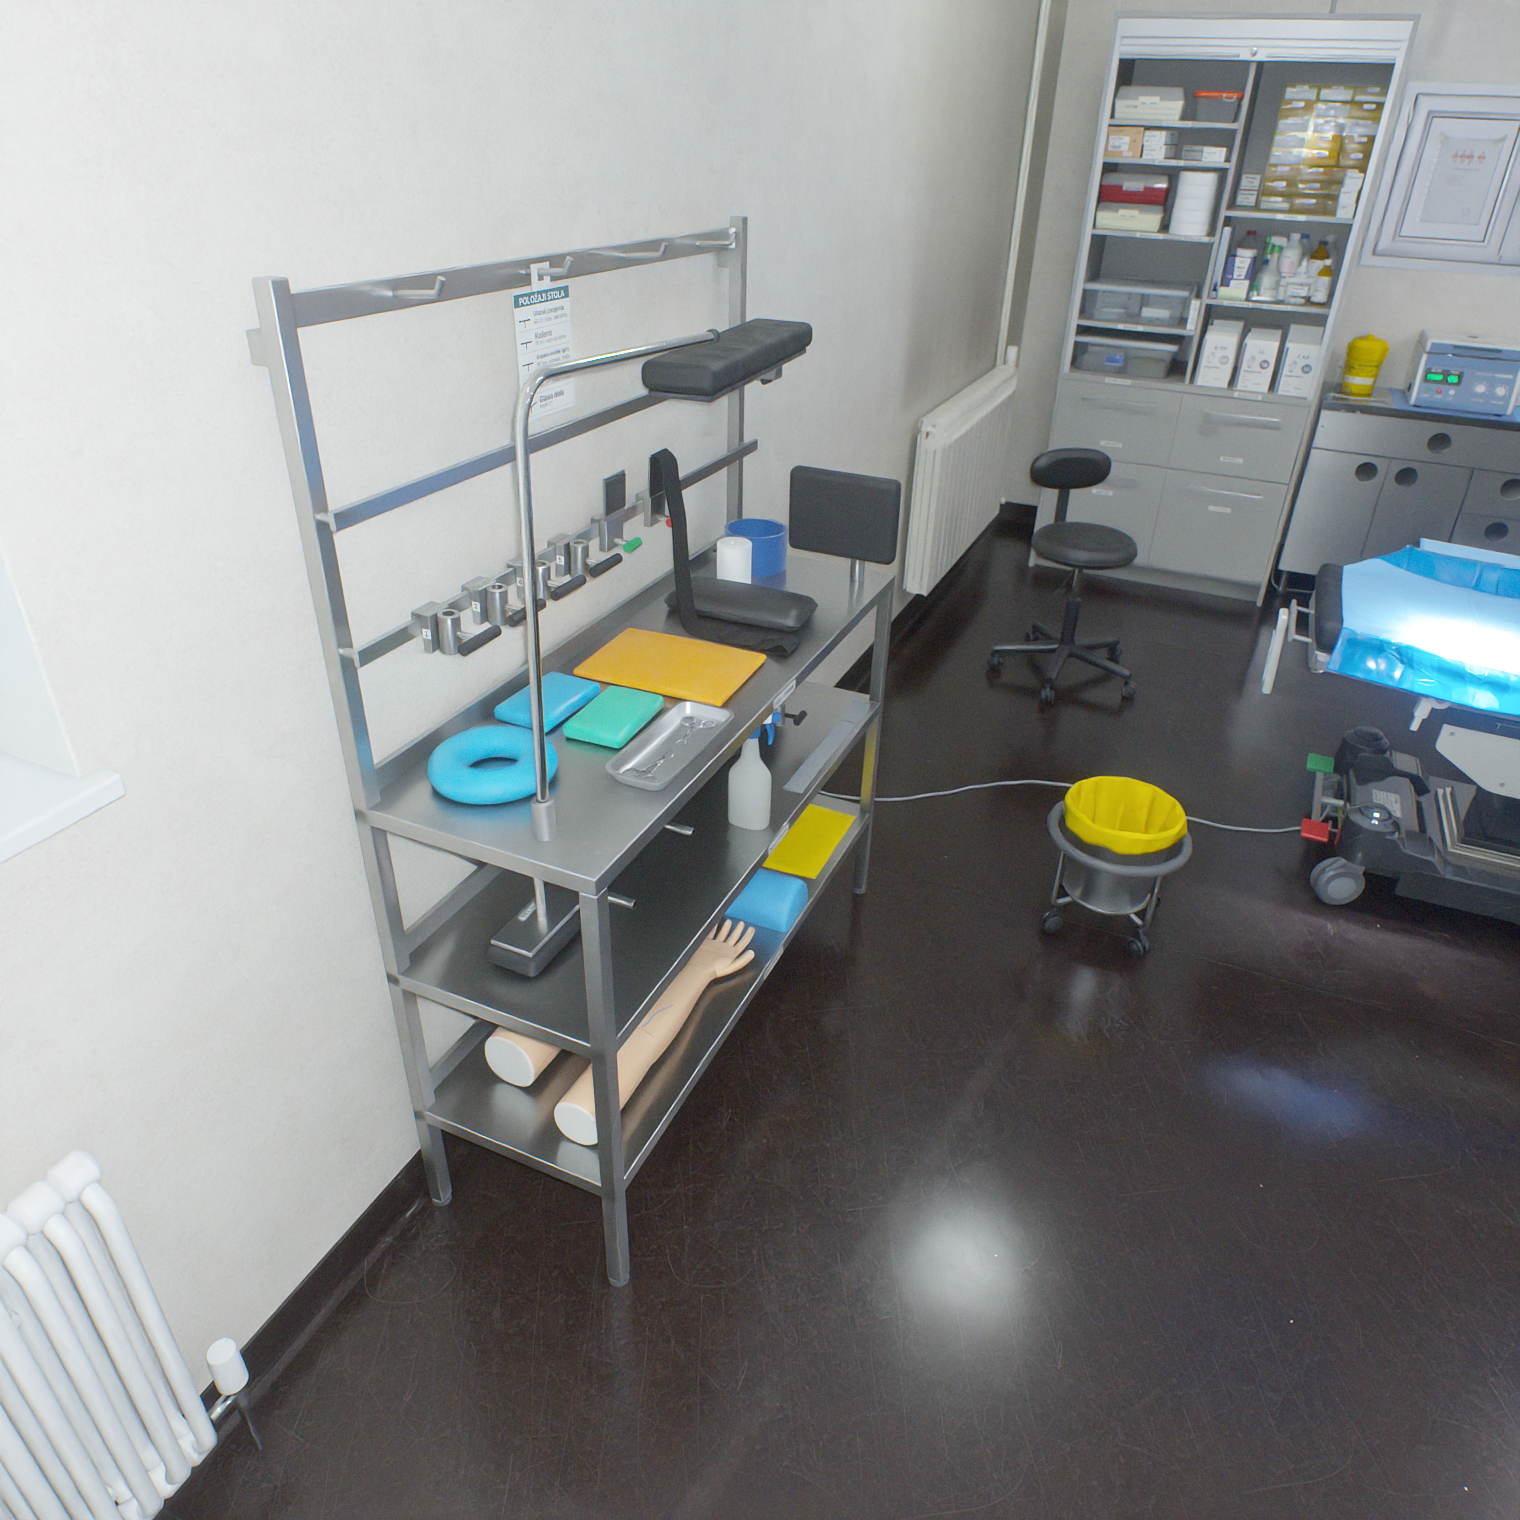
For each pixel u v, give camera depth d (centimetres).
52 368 108.6
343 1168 183.4
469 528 175.3
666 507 235.2
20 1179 126.4
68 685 118.1
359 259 141.6
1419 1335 188.0
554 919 181.0
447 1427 170.3
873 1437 171.0
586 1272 194.2
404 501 146.4
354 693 151.1
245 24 119.0
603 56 178.6
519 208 168.3
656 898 194.8
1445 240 444.3
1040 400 541.0
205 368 124.6
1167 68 456.3
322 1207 180.6
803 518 229.2
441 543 169.9
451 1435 169.3
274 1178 167.8
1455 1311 192.0
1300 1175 216.8
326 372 141.0
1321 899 293.6
